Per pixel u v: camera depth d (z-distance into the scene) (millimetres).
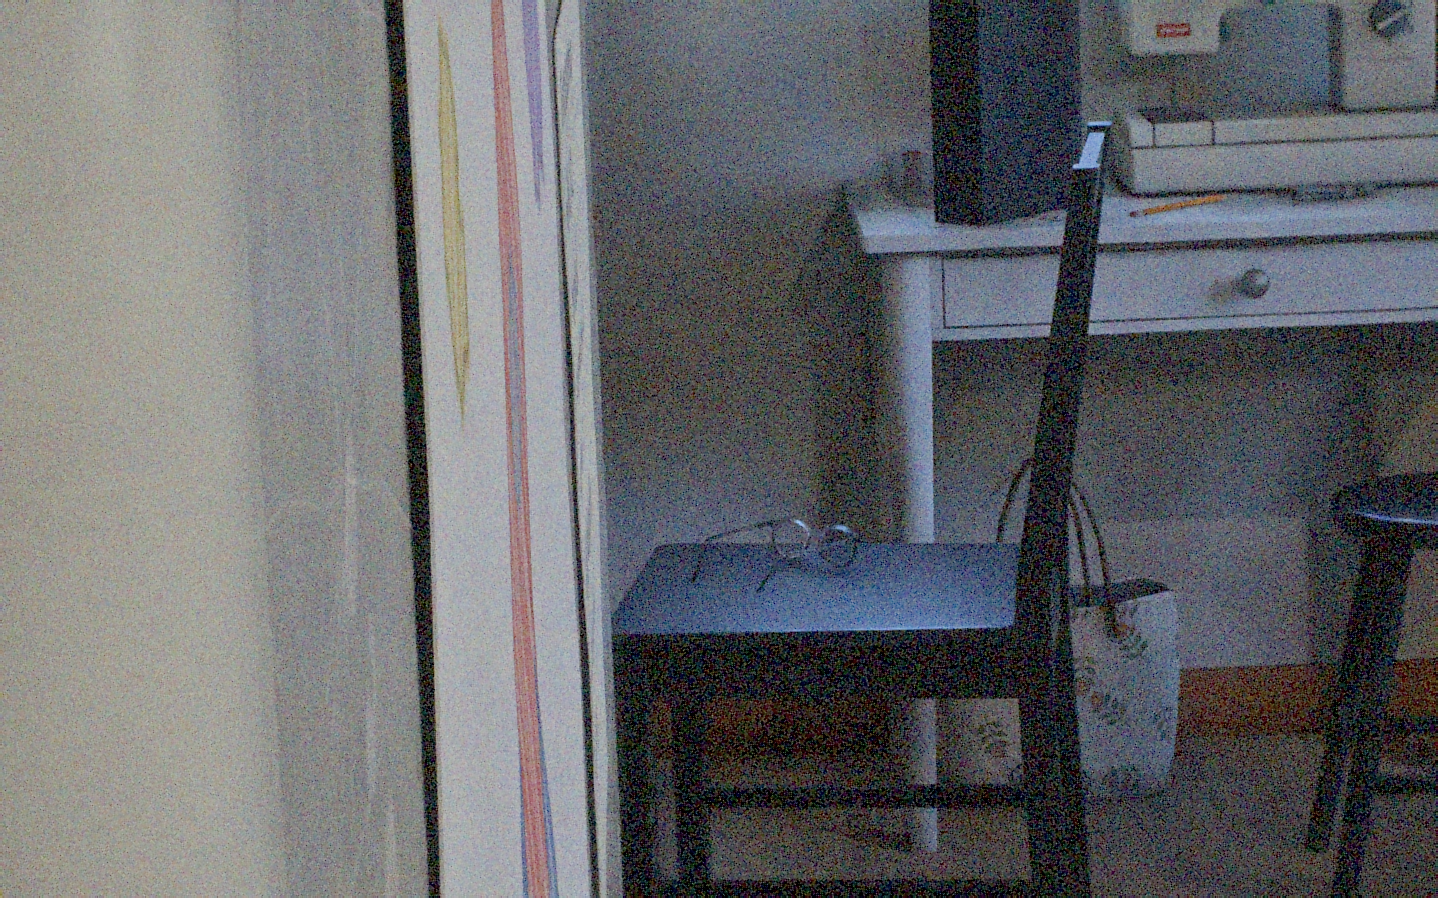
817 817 5069
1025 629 4076
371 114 263
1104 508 5319
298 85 214
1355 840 4534
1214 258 4782
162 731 181
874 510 5316
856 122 5220
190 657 182
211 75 182
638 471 5302
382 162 270
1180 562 5334
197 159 181
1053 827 4112
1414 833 4904
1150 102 5221
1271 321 4799
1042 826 4113
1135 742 5075
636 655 4116
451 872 294
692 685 4136
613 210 5238
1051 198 4849
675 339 5270
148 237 178
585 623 681
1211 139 4940
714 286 5258
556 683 510
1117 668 5046
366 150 257
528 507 457
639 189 5233
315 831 207
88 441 178
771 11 5193
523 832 411
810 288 5260
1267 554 5334
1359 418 5301
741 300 5262
